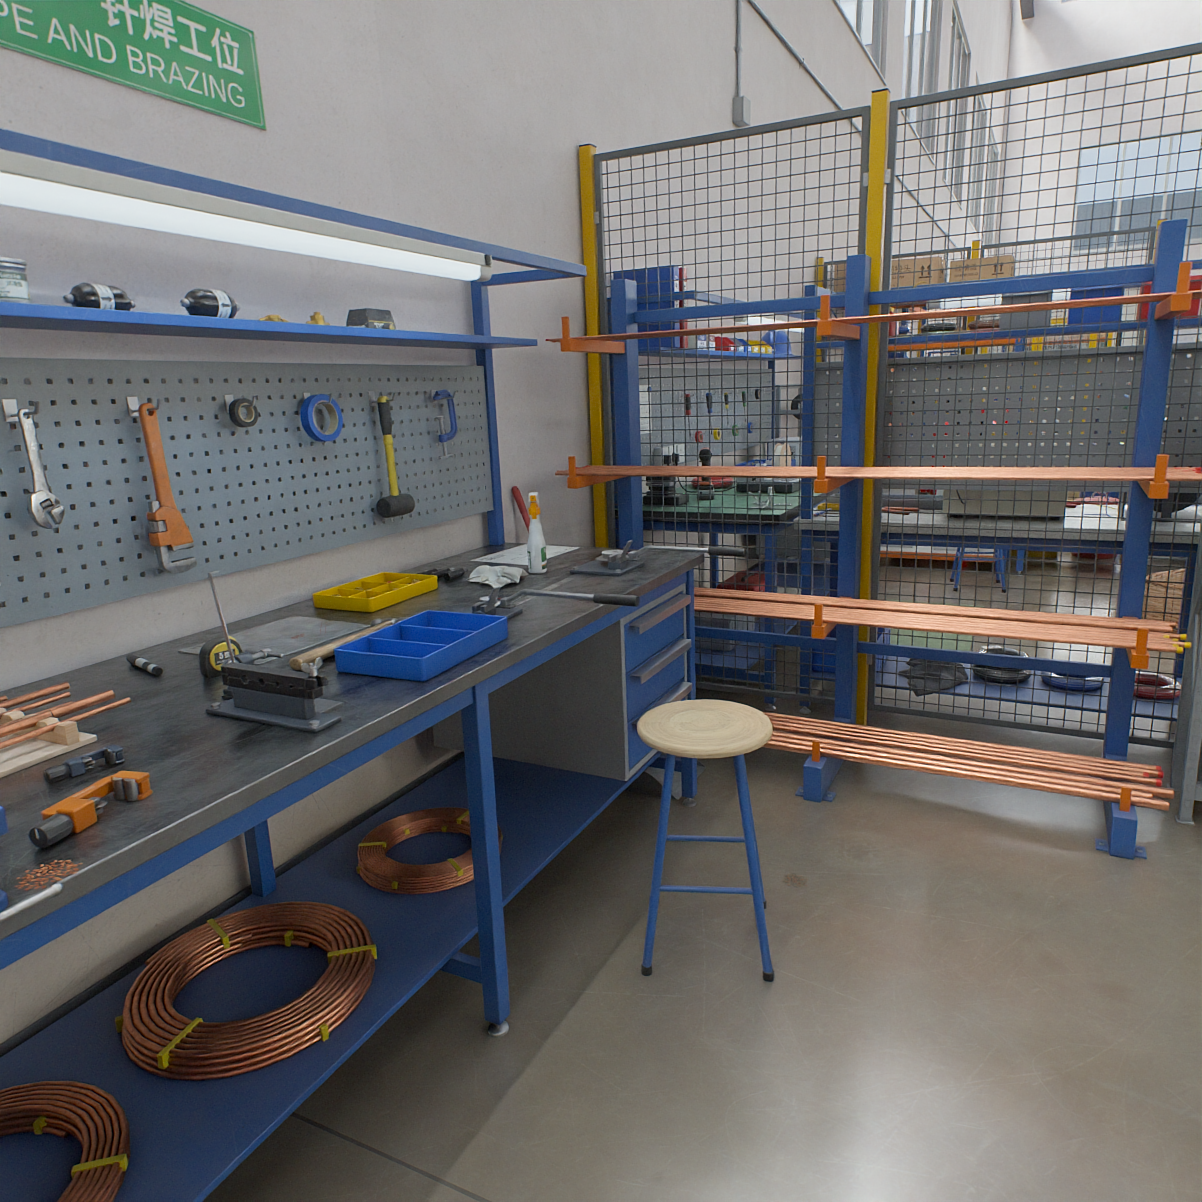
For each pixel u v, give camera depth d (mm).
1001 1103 1625
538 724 2415
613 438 3620
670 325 3535
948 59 11907
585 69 3313
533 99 3013
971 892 2277
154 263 1810
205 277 1917
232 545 1962
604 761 2342
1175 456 2950
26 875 956
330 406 2133
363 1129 1617
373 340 2143
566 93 3203
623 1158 1535
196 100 1868
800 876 2374
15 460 1546
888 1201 1441
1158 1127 1568
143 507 1765
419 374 2492
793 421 6308
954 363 2898
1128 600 2667
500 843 2221
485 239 2820
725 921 2188
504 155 2883
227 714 1404
